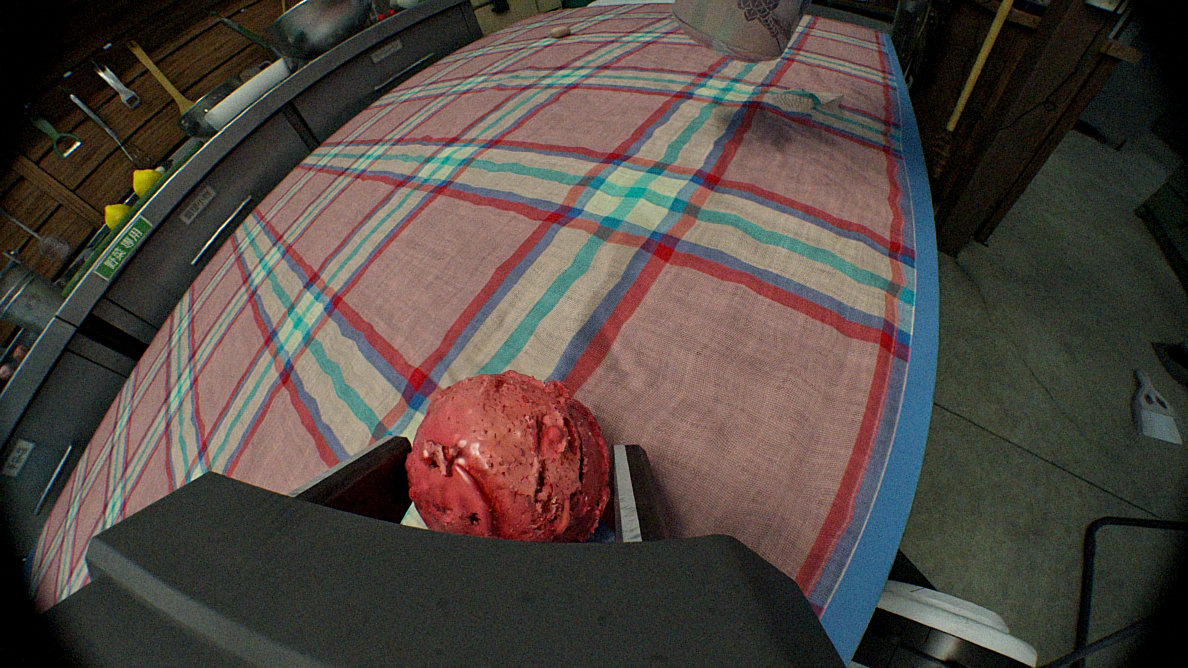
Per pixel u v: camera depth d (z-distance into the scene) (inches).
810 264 5.57
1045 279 28.45
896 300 4.87
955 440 23.98
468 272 6.95
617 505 2.99
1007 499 19.11
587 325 5.76
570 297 6.11
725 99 9.15
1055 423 20.22
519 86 12.64
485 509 2.83
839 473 3.84
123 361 11.76
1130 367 18.43
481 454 3.00
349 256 8.52
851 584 3.07
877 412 4.09
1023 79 15.14
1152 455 13.32
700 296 5.66
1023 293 28.67
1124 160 35.58
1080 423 18.89
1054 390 21.81
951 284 32.43
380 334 6.62
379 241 8.45
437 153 10.42
